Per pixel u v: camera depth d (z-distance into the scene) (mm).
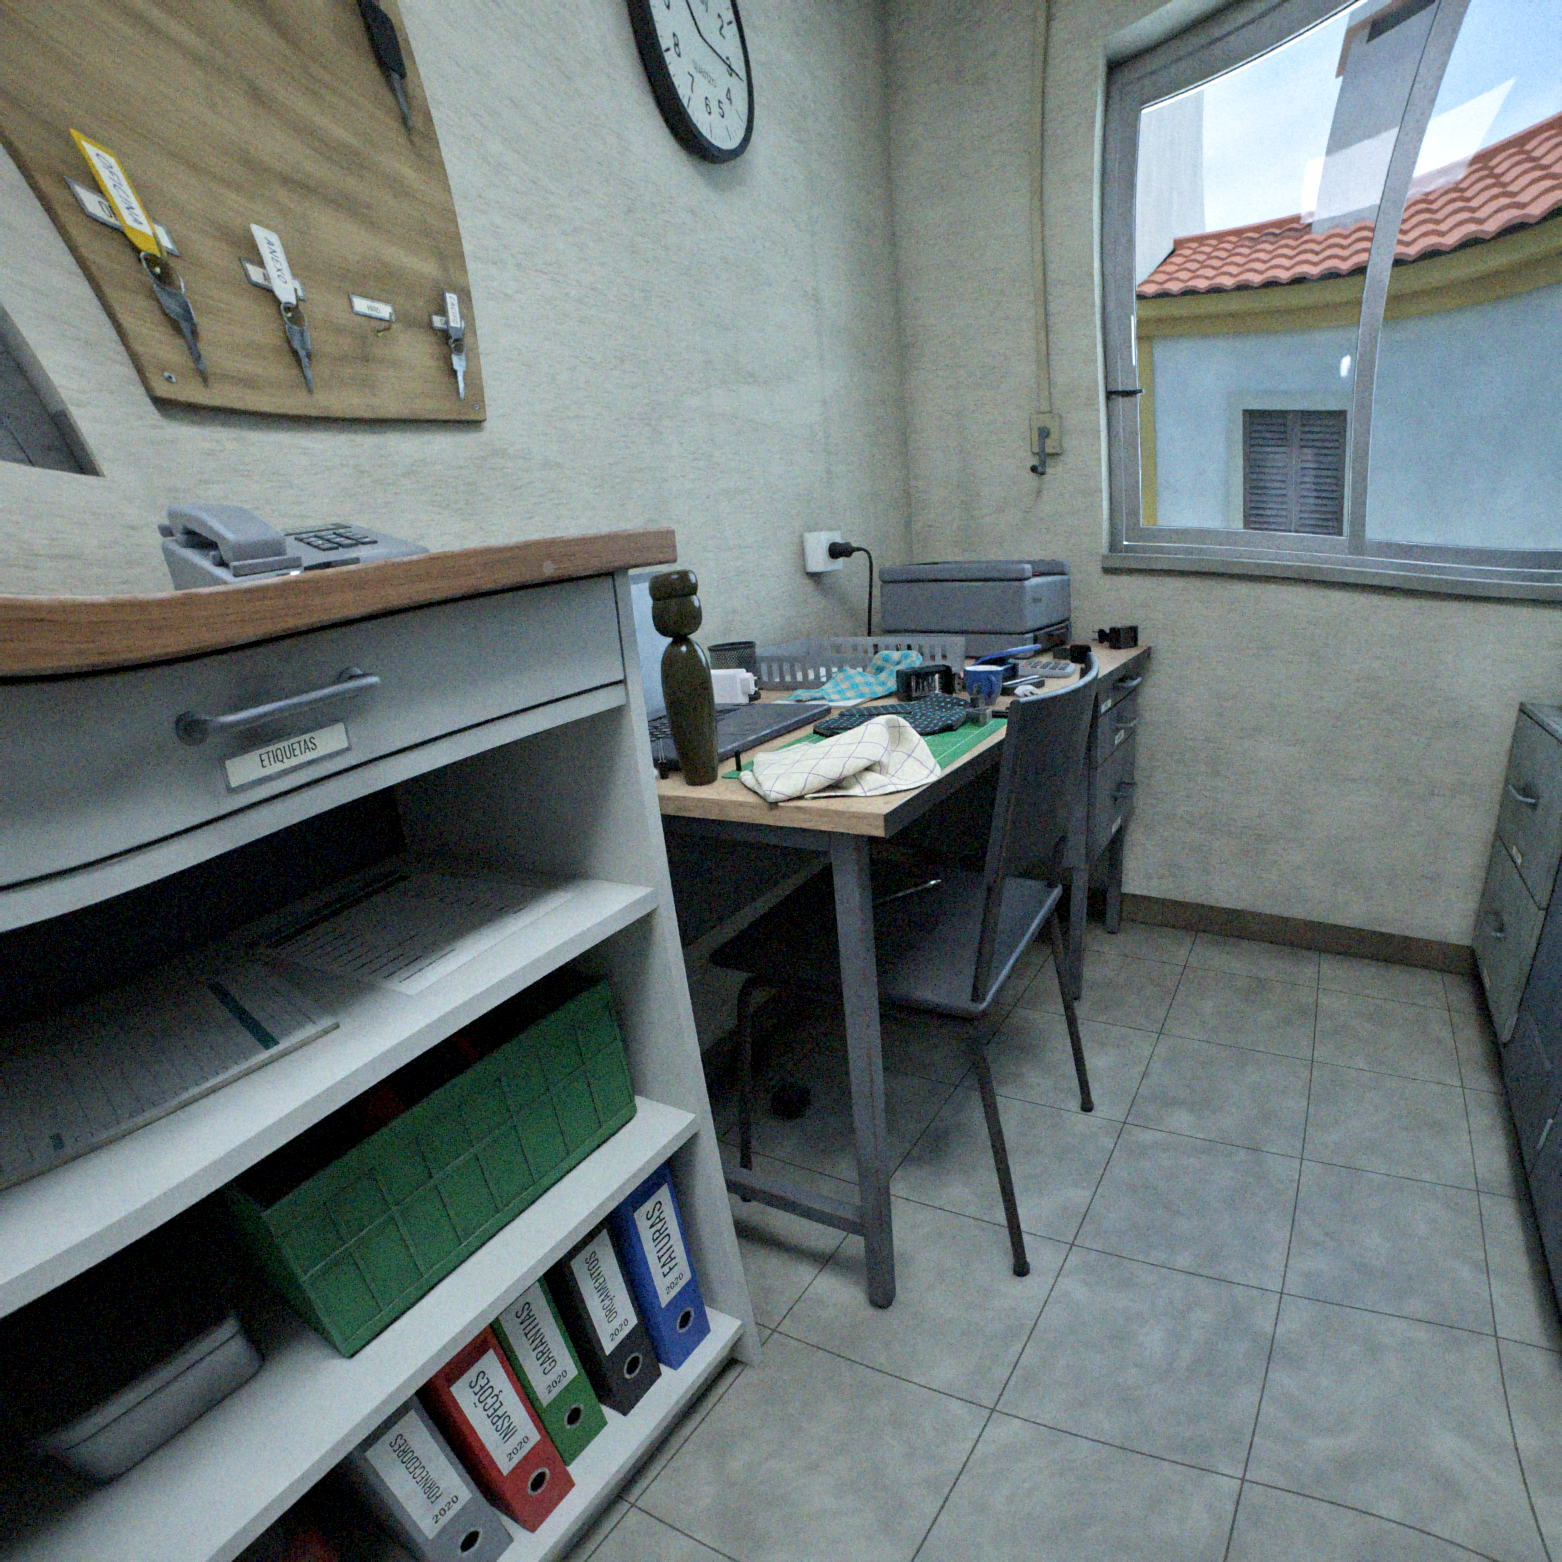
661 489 1311
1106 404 1819
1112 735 1785
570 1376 848
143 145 646
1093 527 1908
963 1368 1086
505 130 906
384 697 510
